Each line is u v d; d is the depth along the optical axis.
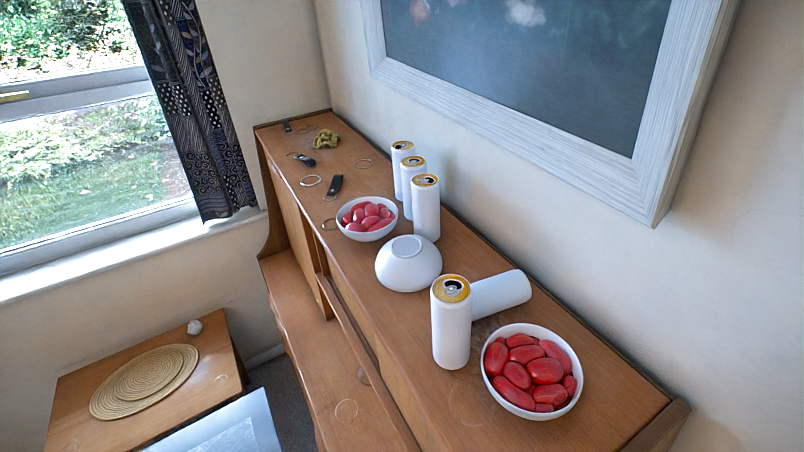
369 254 0.807
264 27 1.353
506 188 0.750
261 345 1.958
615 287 0.591
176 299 1.616
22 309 1.339
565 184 0.615
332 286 1.182
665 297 0.522
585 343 0.608
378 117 1.198
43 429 1.559
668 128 0.409
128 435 1.266
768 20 0.347
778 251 0.393
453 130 0.851
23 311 1.343
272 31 1.372
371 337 0.949
